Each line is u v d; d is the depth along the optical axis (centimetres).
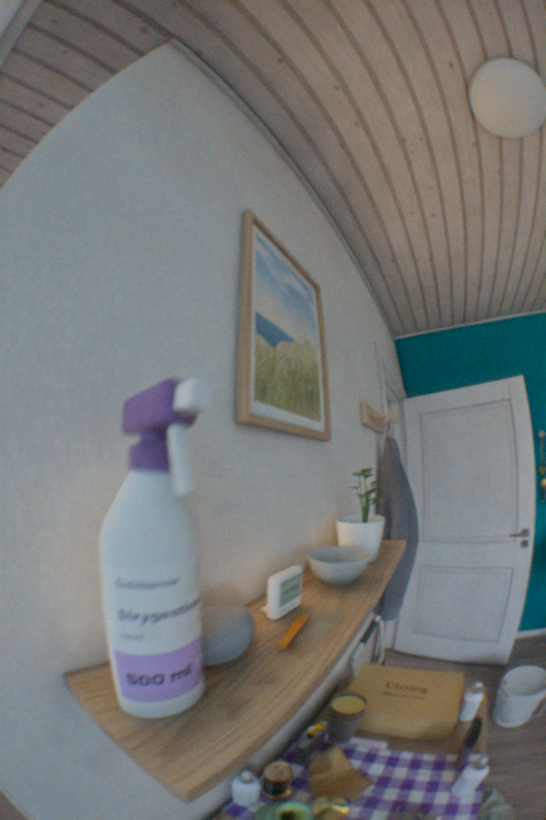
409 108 48.2
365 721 34.9
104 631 17.6
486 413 150.8
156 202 29.6
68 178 19.9
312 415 54.6
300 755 26.7
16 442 16.2
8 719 6.9
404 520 85.8
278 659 19.8
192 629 15.1
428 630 137.7
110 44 30.0
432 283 132.7
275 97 53.0
